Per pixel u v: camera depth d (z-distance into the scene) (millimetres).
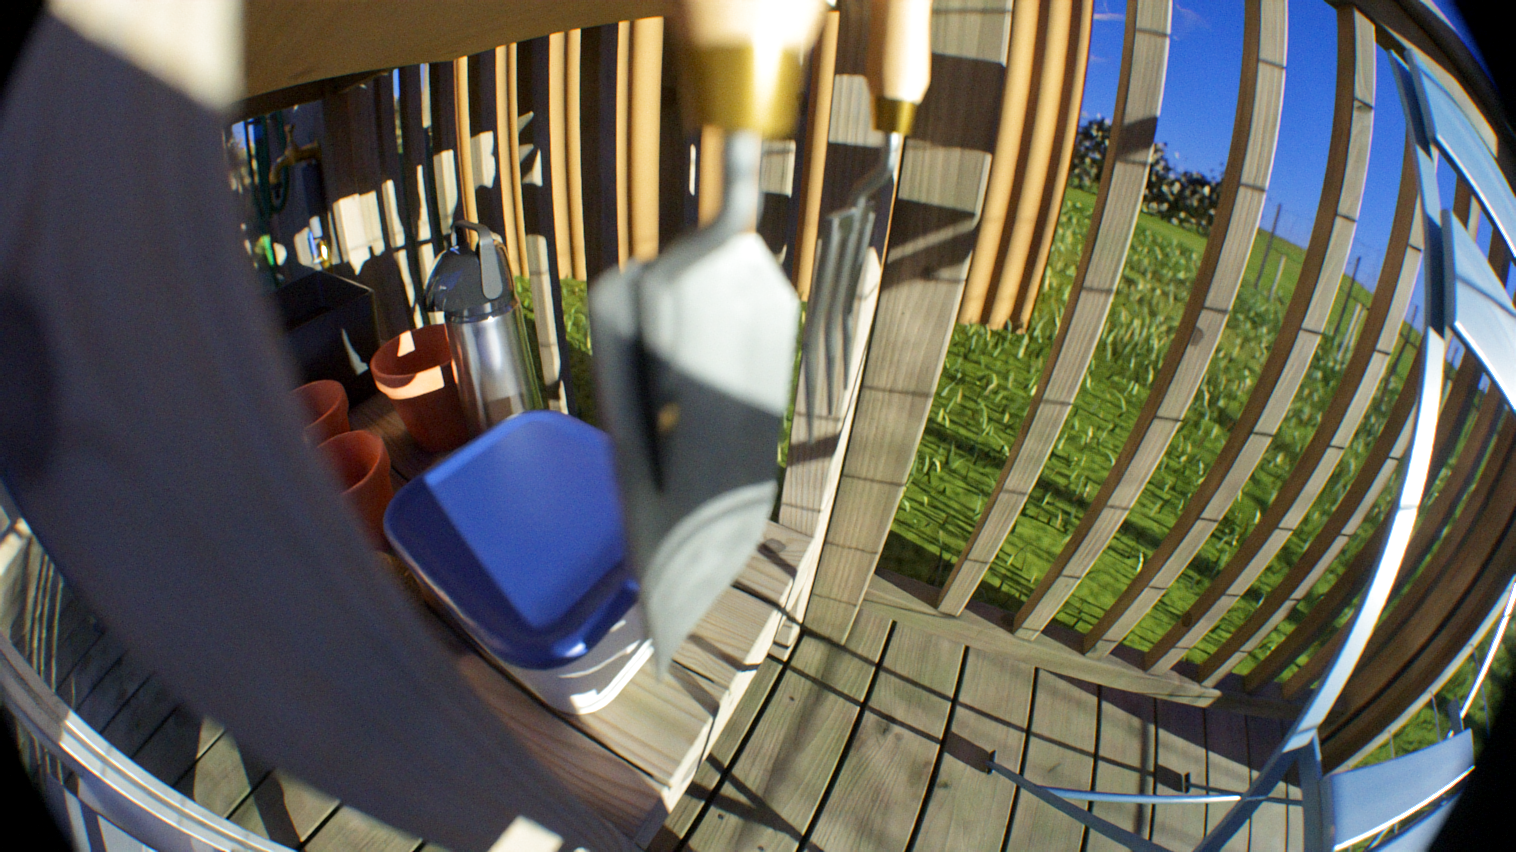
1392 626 205
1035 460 426
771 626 421
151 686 299
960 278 368
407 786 69
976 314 1837
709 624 398
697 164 467
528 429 398
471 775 89
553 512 324
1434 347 60
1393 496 894
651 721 320
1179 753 442
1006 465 463
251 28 99
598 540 308
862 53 264
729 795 479
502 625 245
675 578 160
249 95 224
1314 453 267
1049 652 517
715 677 357
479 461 359
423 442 530
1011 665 630
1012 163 1497
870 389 455
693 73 71
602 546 304
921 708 582
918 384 430
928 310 393
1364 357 201
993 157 1481
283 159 625
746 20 62
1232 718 456
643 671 355
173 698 315
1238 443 314
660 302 103
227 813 233
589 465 368
